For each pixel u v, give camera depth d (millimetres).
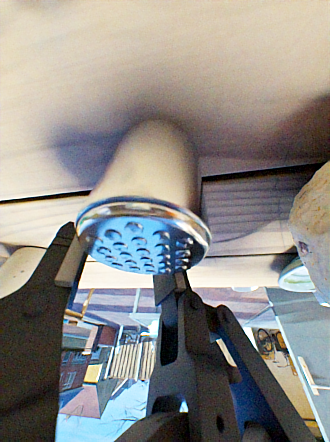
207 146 85
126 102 71
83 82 67
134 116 76
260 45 57
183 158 52
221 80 64
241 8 51
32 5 52
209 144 84
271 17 52
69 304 54
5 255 200
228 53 59
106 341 6905
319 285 70
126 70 63
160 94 69
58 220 140
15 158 95
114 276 240
